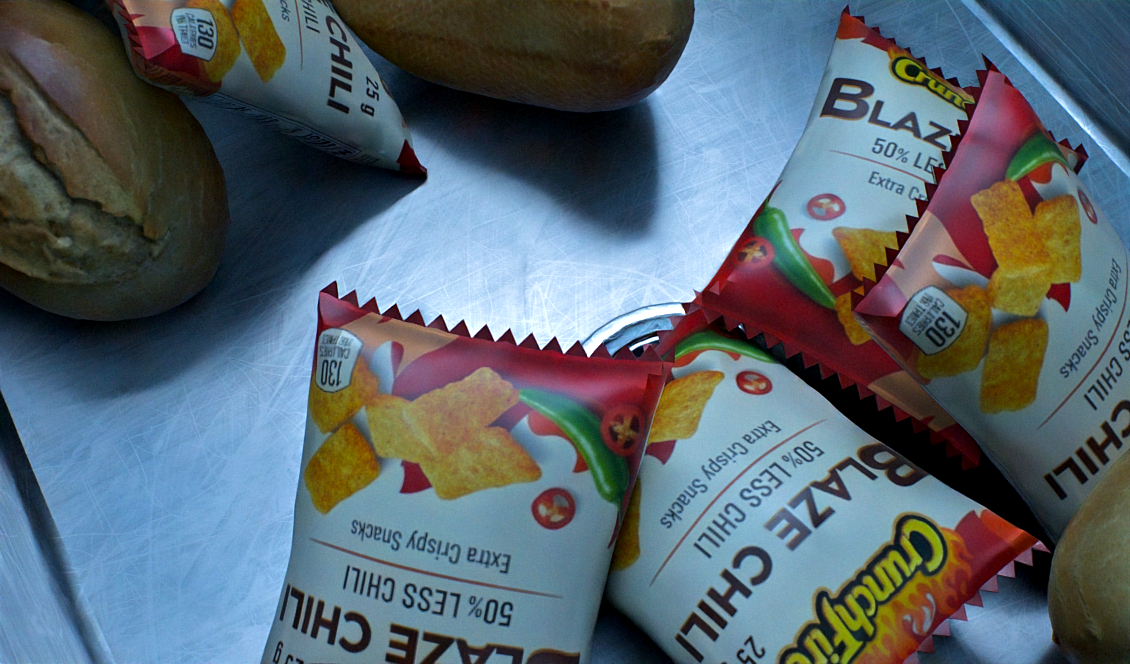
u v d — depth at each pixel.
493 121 0.612
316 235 0.584
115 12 0.501
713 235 0.580
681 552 0.461
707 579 0.454
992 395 0.459
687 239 0.579
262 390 0.548
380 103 0.571
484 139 0.607
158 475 0.531
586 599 0.451
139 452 0.536
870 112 0.541
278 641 0.465
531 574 0.444
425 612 0.441
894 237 0.512
